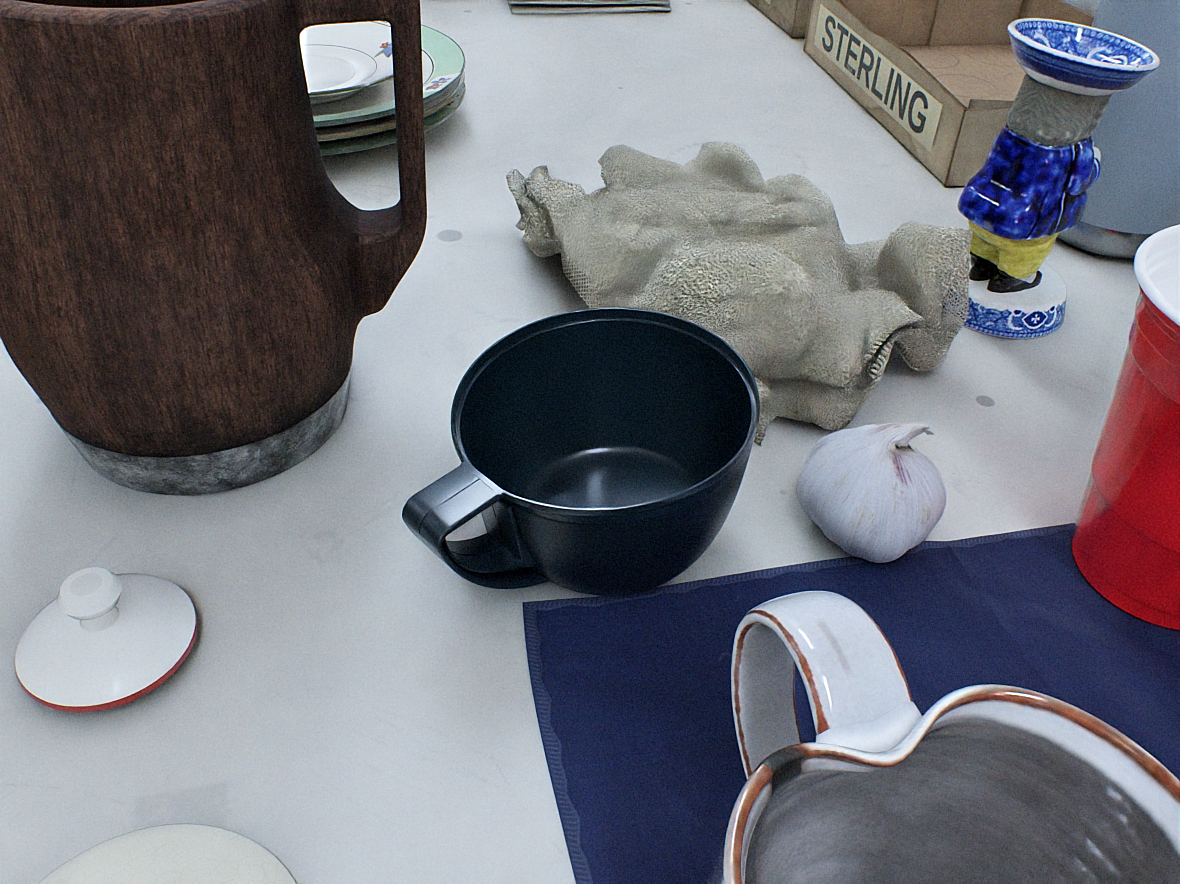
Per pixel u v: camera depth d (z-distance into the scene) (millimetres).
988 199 462
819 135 672
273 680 317
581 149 639
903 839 230
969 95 731
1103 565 350
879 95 681
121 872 248
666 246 466
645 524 304
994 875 223
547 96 707
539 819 285
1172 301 342
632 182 525
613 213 496
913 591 355
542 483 386
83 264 311
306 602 343
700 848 279
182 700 310
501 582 327
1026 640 340
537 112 683
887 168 636
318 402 383
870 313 437
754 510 387
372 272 381
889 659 197
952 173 609
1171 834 178
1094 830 197
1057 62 413
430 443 410
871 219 580
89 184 298
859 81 708
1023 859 216
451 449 408
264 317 338
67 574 348
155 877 247
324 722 306
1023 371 467
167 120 296
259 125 317
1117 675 329
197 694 312
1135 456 321
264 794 287
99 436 357
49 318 321
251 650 326
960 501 395
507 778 294
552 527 308
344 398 409
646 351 376
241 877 252
